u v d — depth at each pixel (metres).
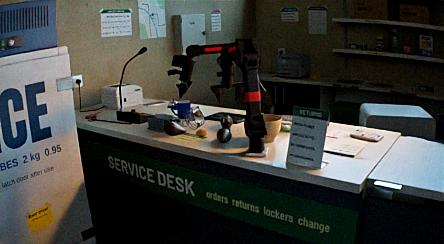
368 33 3.492
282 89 3.787
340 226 1.328
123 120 2.183
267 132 1.635
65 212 1.807
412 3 3.099
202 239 1.820
